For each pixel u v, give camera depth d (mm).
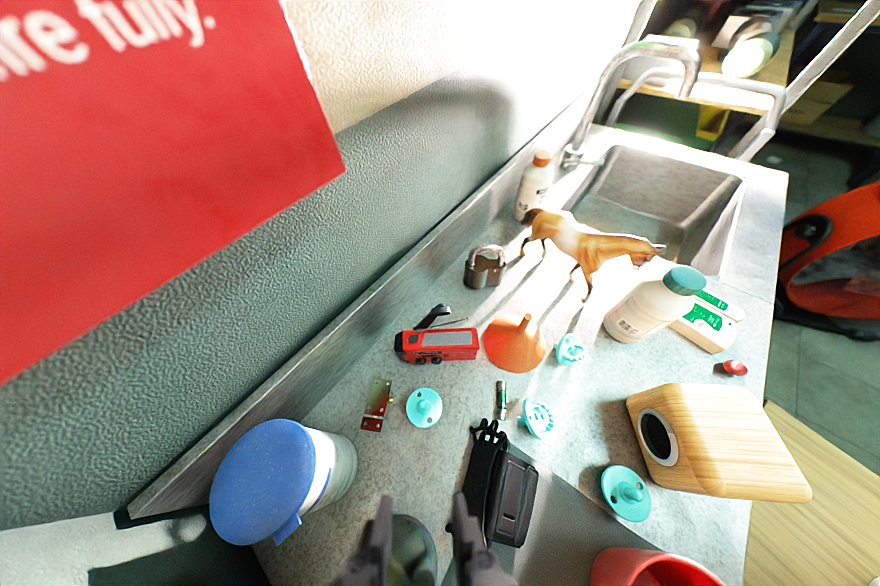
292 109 142
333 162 176
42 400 163
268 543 307
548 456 341
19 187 89
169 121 109
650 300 341
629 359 407
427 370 414
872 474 437
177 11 96
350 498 327
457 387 396
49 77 84
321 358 341
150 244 124
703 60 922
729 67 781
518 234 575
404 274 401
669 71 743
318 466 242
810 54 1962
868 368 1167
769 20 824
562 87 578
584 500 313
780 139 2245
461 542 133
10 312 101
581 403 375
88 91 91
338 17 184
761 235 537
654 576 270
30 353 111
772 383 1153
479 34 299
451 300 486
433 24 246
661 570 259
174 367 217
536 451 345
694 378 386
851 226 963
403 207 350
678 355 406
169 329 200
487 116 399
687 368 395
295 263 259
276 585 287
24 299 102
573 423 361
